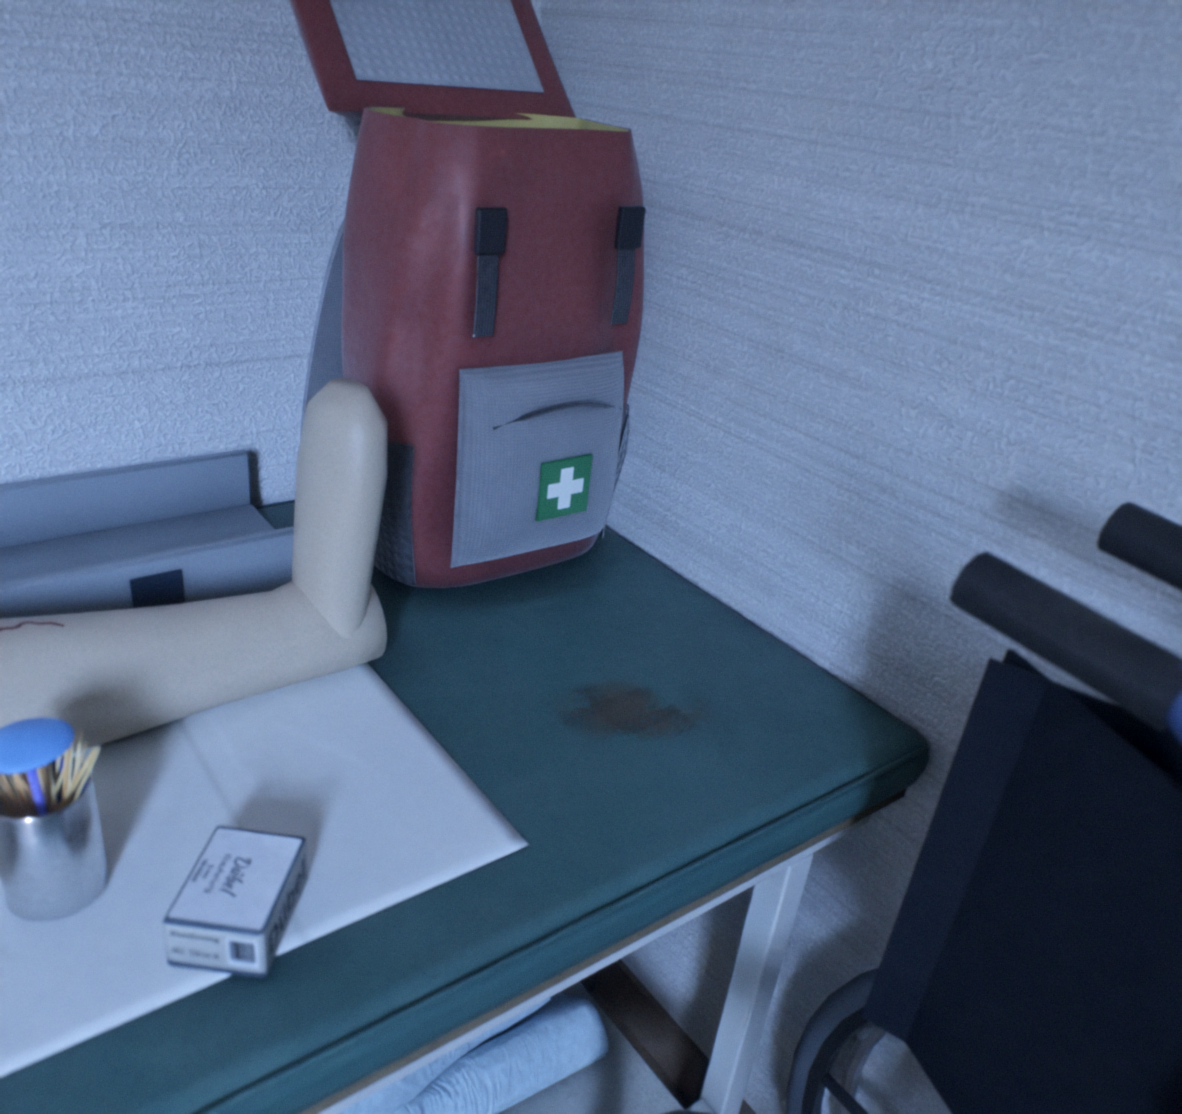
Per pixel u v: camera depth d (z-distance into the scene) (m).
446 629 0.857
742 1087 0.941
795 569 0.881
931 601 0.771
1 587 0.722
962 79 0.663
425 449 0.829
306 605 0.734
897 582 0.793
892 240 0.732
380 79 0.825
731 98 0.828
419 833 0.635
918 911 0.605
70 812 0.526
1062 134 0.619
